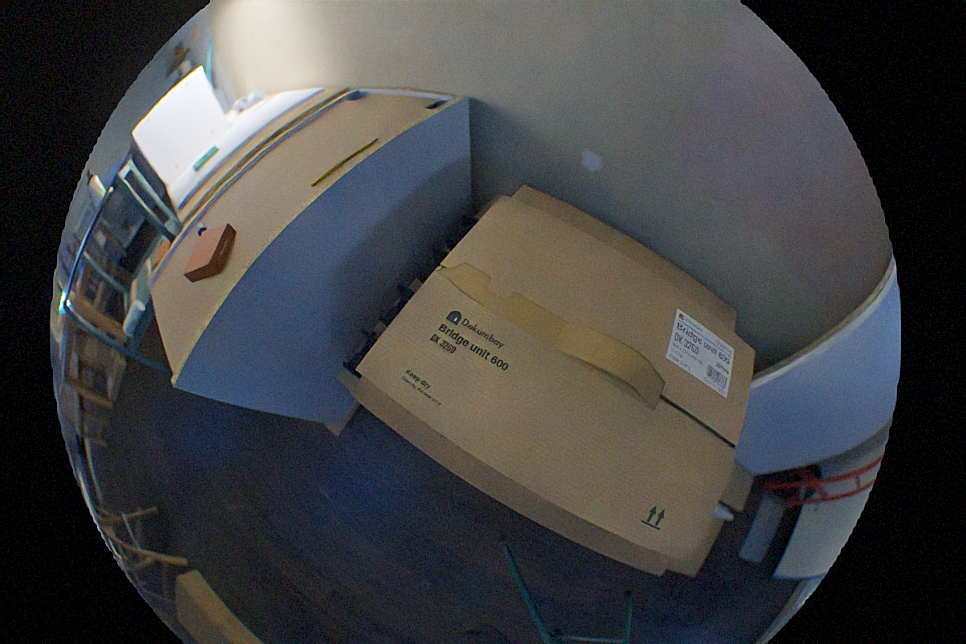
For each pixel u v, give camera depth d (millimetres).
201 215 397
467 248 432
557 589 596
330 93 575
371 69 516
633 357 326
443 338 376
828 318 276
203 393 303
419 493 729
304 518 678
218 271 322
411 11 315
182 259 352
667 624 459
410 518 699
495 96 474
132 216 1367
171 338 285
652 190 462
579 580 603
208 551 549
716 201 374
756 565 465
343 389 728
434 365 362
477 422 334
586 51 289
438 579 621
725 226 397
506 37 328
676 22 137
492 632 536
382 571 625
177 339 284
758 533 539
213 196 403
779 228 293
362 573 618
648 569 307
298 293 424
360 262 534
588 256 425
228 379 348
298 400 560
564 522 357
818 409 295
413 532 682
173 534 526
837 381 219
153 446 697
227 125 585
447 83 490
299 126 494
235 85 723
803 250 268
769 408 438
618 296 397
